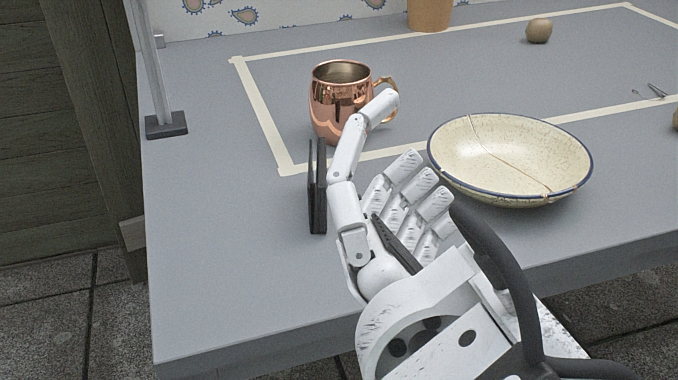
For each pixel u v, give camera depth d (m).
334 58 1.053
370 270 0.301
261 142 0.804
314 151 0.782
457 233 0.632
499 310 0.202
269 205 0.681
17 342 1.445
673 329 1.441
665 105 0.874
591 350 1.392
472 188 0.625
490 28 1.169
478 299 0.253
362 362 0.265
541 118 0.847
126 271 1.655
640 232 0.627
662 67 0.991
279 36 1.153
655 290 1.552
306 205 0.680
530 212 0.660
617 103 0.882
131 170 1.388
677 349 1.390
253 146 0.796
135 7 0.726
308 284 0.571
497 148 0.758
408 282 0.278
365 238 0.303
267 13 1.166
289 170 0.743
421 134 0.815
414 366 0.217
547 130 0.741
